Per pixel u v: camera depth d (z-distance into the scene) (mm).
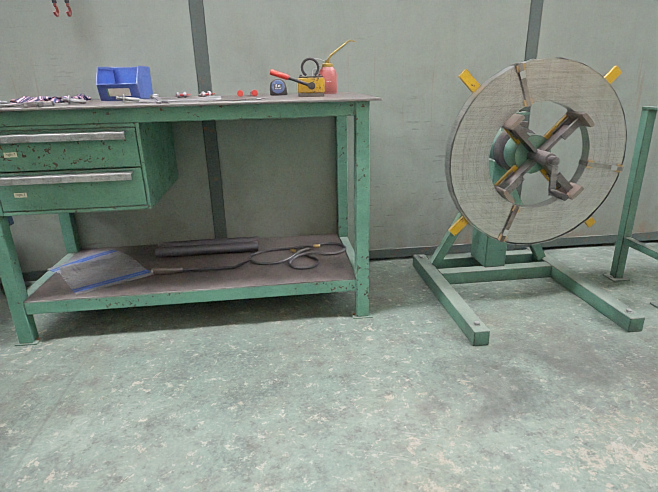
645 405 1386
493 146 1971
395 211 2405
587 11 2191
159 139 1843
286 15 2041
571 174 2457
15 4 1906
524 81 1681
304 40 2083
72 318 1967
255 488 1137
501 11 2145
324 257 2083
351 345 1726
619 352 1647
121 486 1151
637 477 1144
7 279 1686
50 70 2000
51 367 1634
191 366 1622
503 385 1488
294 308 2008
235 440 1288
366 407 1404
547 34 2204
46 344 1777
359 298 1886
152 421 1367
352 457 1222
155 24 1991
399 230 2443
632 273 2274
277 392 1479
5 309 2057
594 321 1851
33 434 1327
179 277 1909
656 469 1165
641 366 1567
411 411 1383
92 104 1606
